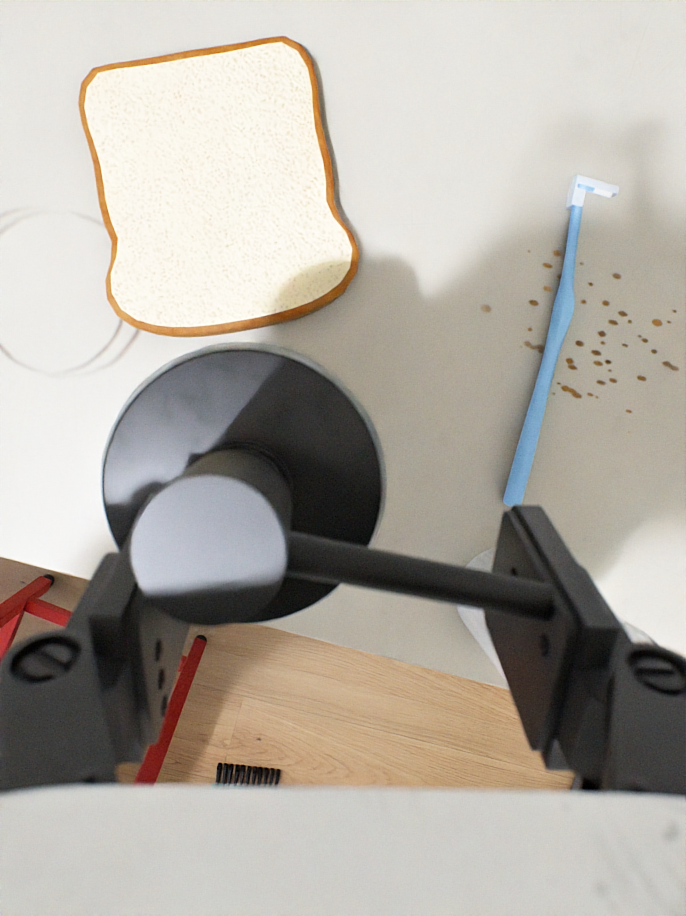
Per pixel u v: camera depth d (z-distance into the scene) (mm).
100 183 255
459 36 269
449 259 279
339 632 296
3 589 1188
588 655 94
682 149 279
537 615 100
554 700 100
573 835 58
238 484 86
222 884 52
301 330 279
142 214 257
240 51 252
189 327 263
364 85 269
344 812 59
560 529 296
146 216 257
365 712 1255
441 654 300
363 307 280
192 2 262
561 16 270
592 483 294
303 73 254
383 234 276
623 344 287
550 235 280
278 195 259
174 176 256
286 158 258
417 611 297
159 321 262
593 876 54
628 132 277
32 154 265
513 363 286
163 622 108
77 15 260
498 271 281
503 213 278
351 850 55
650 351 289
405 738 1266
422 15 267
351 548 96
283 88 254
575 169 278
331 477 144
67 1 259
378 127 271
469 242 279
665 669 89
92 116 252
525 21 269
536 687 106
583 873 54
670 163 279
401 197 275
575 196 273
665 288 286
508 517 124
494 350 285
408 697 1256
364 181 273
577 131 276
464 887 52
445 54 269
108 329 275
